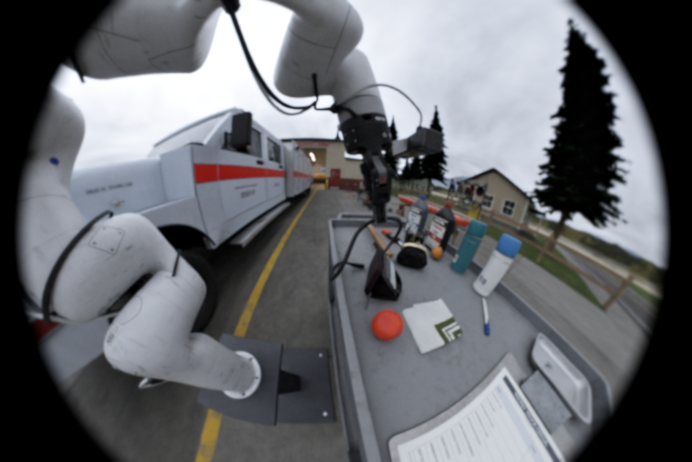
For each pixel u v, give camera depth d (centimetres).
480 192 203.2
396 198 955.8
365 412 5.1
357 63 7.6
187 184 48.5
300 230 246.0
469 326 15.0
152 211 22.6
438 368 9.9
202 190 61.5
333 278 21.8
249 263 136.7
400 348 14.8
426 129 9.5
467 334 13.6
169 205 33.9
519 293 69.8
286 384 25.7
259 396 10.3
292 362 51.1
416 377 9.6
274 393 12.1
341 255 41.6
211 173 67.7
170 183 39.4
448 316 18.3
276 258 155.4
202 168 56.5
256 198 159.3
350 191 1097.8
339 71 8.6
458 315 18.4
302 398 31.3
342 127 13.9
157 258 6.2
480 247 218.7
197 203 58.1
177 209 40.4
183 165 41.4
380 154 13.4
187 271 10.0
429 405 5.1
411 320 19.7
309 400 30.8
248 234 125.7
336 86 10.2
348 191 1083.8
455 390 5.6
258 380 13.4
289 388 26.3
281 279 122.7
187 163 42.8
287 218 309.9
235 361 11.8
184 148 36.9
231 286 97.1
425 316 19.8
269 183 200.3
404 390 8.2
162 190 35.8
